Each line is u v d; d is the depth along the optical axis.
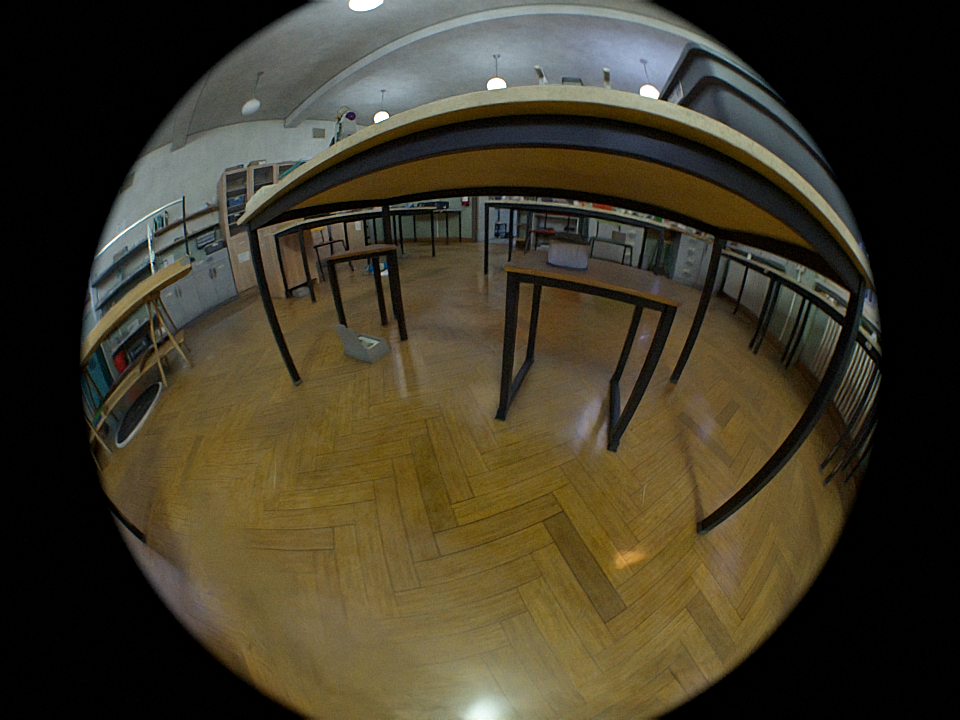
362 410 0.770
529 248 4.150
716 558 0.270
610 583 0.322
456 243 4.664
